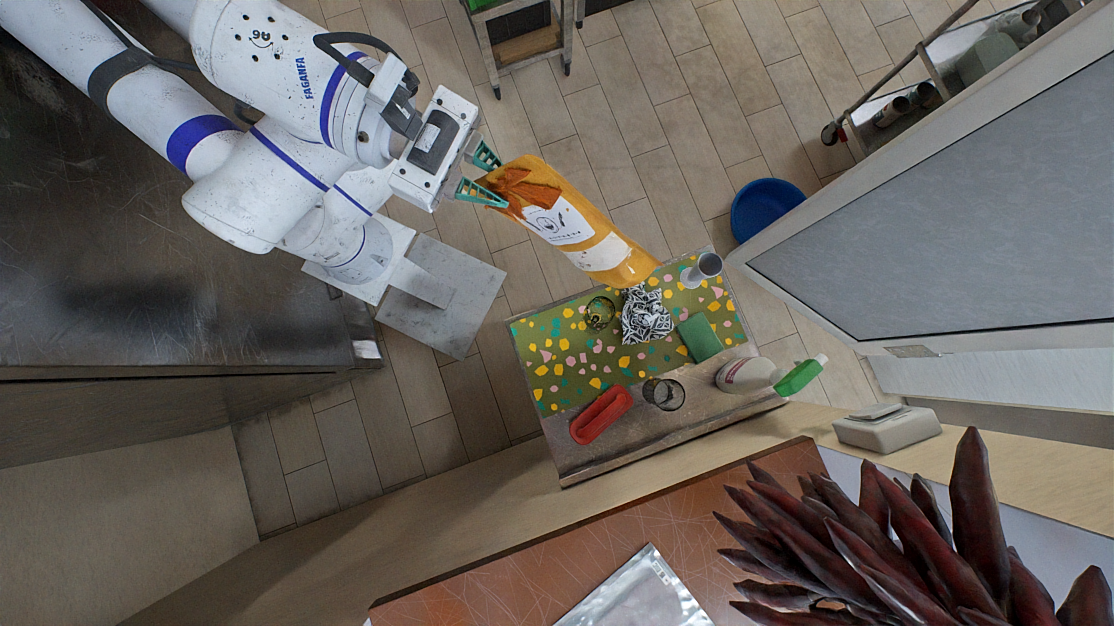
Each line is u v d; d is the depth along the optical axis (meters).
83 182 0.714
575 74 1.921
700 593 0.577
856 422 0.541
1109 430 1.052
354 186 0.829
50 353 0.580
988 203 0.808
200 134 0.441
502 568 0.585
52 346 0.585
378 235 1.023
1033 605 0.248
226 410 1.327
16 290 0.568
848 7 1.943
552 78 1.920
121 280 0.717
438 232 1.833
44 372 0.585
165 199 0.873
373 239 1.002
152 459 1.388
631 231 1.818
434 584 0.584
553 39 1.676
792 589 0.399
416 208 1.848
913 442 0.494
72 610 1.066
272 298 1.101
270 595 0.867
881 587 0.197
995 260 0.906
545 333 0.911
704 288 0.918
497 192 0.443
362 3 1.988
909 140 0.791
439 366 1.755
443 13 1.973
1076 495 0.323
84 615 1.084
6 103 0.641
